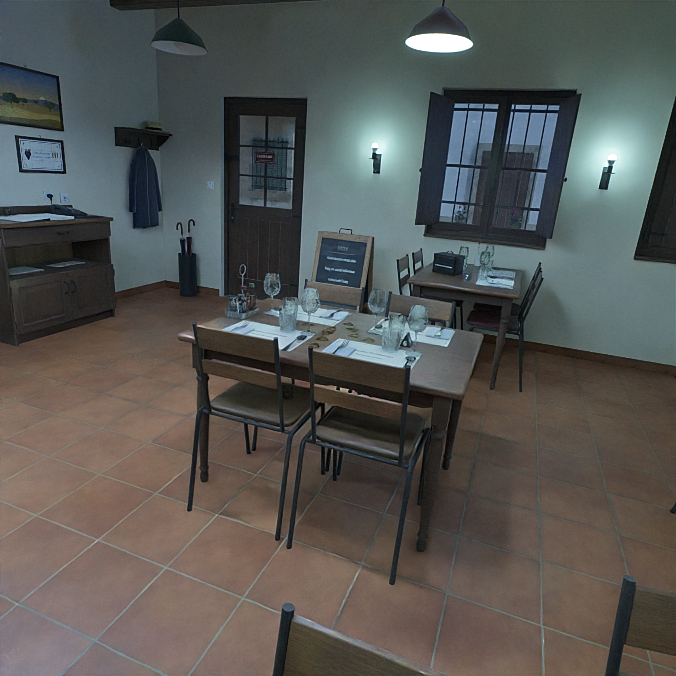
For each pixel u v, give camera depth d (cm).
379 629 161.3
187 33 321.1
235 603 167.0
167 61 514.2
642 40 369.1
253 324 223.2
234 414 201.6
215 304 534.3
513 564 193.8
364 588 177.1
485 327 358.2
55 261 438.9
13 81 383.7
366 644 62.5
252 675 143.5
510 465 263.7
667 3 358.3
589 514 227.9
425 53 424.4
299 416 202.6
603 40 377.6
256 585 174.9
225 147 523.8
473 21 405.2
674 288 404.6
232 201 540.5
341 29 443.8
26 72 391.9
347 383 188.0
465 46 283.3
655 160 386.1
